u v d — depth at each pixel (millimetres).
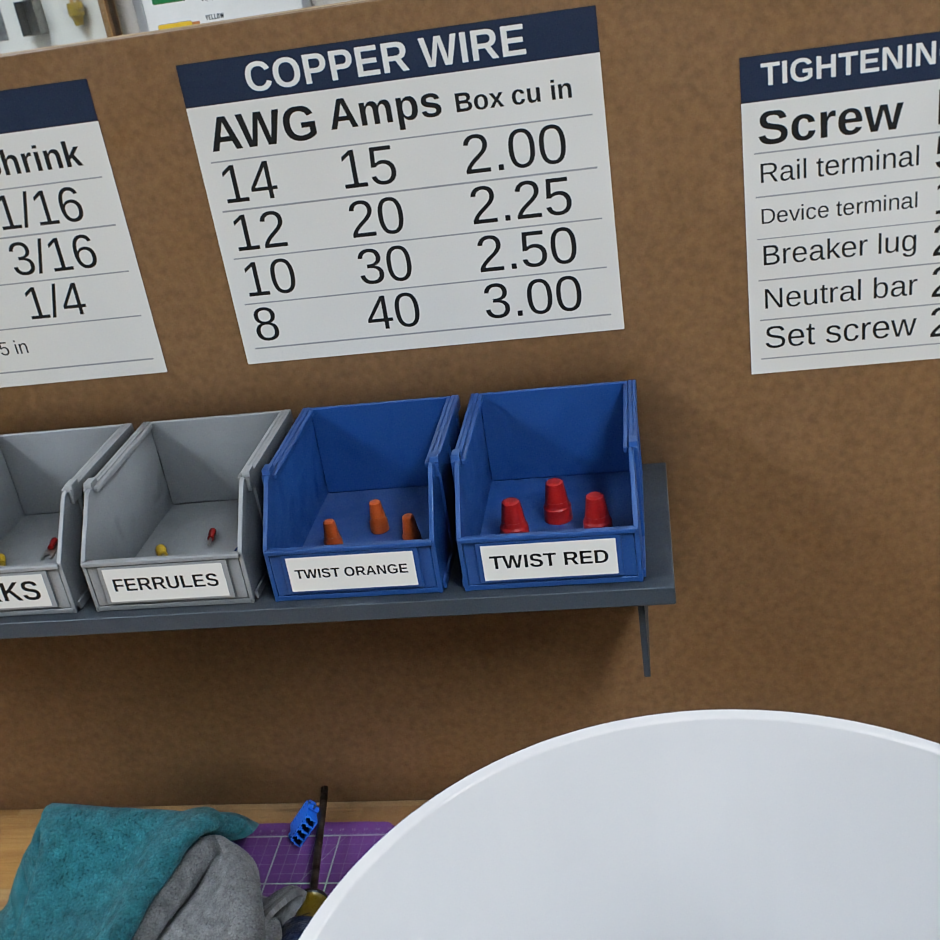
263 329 783
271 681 921
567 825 469
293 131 719
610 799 469
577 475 782
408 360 780
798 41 660
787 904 488
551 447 776
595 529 648
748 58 667
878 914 470
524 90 691
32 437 823
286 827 948
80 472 746
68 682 948
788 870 480
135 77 717
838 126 678
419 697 909
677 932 504
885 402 751
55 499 845
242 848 850
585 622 858
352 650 897
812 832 467
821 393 754
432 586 680
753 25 659
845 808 455
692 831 480
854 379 747
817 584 819
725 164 696
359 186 730
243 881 804
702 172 700
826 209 700
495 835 454
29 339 809
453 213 730
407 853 425
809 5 651
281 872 904
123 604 715
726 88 676
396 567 674
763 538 807
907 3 644
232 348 792
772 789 464
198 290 776
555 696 892
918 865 447
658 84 680
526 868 468
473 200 725
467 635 877
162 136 732
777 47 663
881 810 447
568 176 711
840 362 742
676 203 710
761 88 674
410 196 729
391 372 786
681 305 739
